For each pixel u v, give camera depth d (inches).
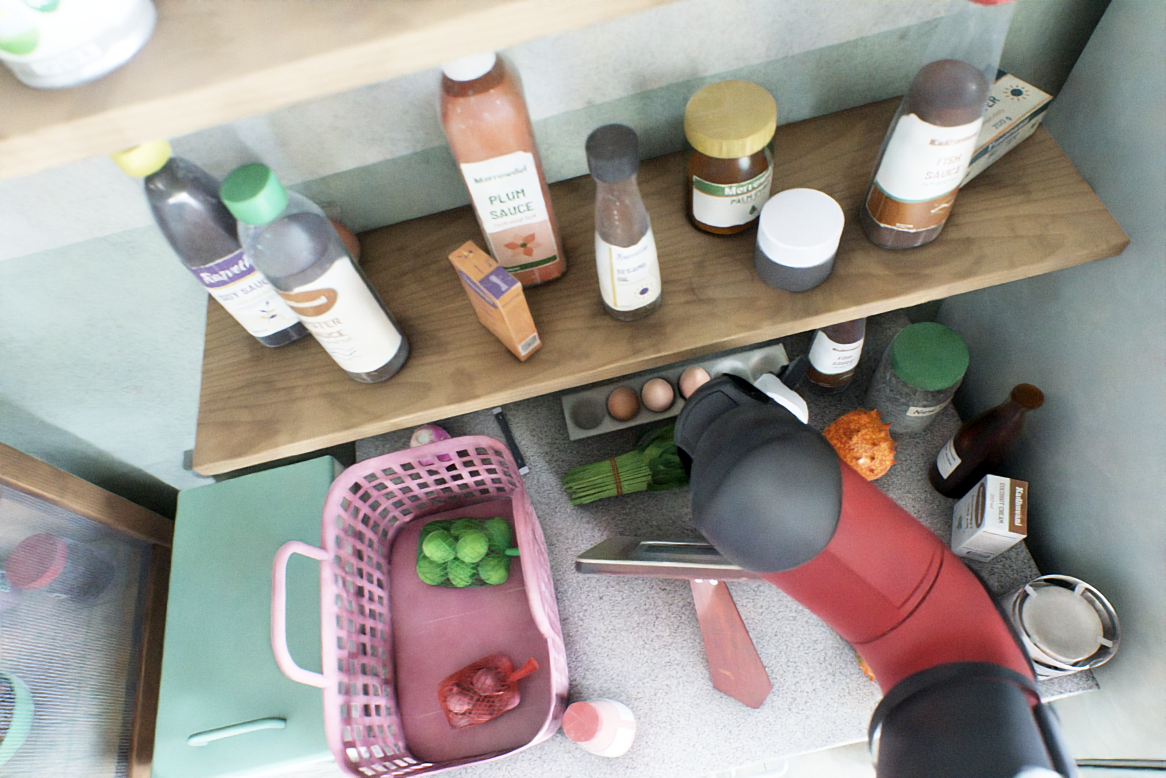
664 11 20.53
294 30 11.65
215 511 34.52
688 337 21.53
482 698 30.28
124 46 11.90
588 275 23.20
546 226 20.92
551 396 38.12
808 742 28.74
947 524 31.90
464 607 33.29
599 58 21.48
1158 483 23.63
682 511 34.07
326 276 17.94
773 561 15.37
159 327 28.27
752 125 19.58
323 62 11.29
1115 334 23.92
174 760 29.30
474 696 31.34
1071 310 25.78
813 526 14.90
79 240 23.72
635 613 32.18
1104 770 30.87
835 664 29.94
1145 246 21.83
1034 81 25.65
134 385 31.28
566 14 11.37
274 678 30.26
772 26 21.63
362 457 38.14
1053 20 23.46
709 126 19.81
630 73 22.15
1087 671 28.42
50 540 34.08
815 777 54.99
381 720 29.55
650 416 35.54
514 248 21.42
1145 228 21.68
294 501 34.12
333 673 26.98
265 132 21.50
